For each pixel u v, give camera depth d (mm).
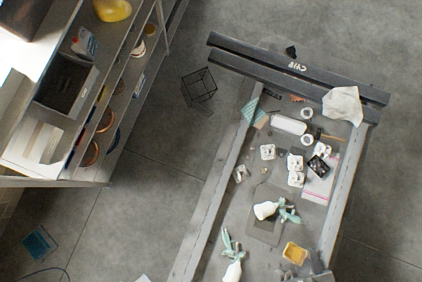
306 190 2914
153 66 3943
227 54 2956
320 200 2896
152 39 3393
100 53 2440
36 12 1543
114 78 2692
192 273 2655
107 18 2453
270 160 2973
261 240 2818
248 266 2780
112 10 2388
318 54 3195
